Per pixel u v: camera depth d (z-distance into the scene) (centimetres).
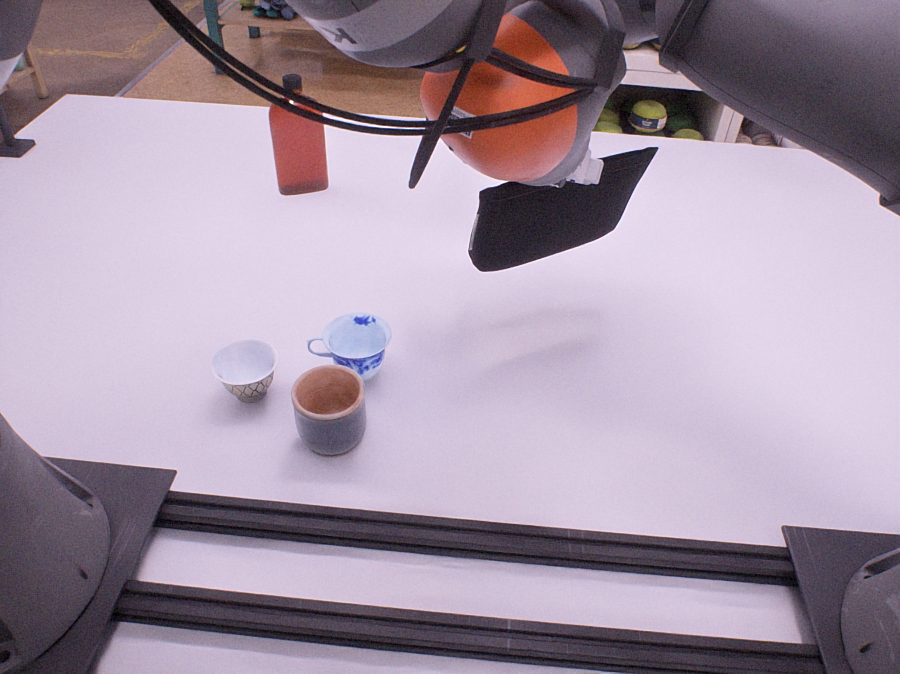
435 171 134.6
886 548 70.6
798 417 89.3
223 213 119.9
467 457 82.0
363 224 119.2
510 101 50.3
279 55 402.7
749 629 67.2
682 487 80.0
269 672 62.2
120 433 82.2
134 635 64.0
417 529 71.0
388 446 82.7
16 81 321.8
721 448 84.7
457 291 106.1
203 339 95.3
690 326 102.3
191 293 102.8
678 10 46.3
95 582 63.1
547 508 77.0
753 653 62.8
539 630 63.3
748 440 85.9
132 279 104.7
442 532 70.7
